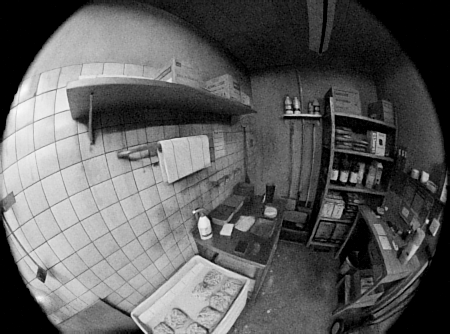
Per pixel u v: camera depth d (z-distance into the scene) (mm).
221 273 666
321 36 353
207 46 658
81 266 208
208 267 745
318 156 1348
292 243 1473
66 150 197
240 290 564
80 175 259
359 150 754
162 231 609
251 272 870
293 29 436
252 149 1657
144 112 451
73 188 235
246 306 797
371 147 634
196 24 465
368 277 376
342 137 827
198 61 635
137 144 457
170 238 657
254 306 784
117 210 400
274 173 1763
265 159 1767
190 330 304
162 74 380
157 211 581
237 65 1093
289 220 1835
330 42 399
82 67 134
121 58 258
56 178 170
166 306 443
